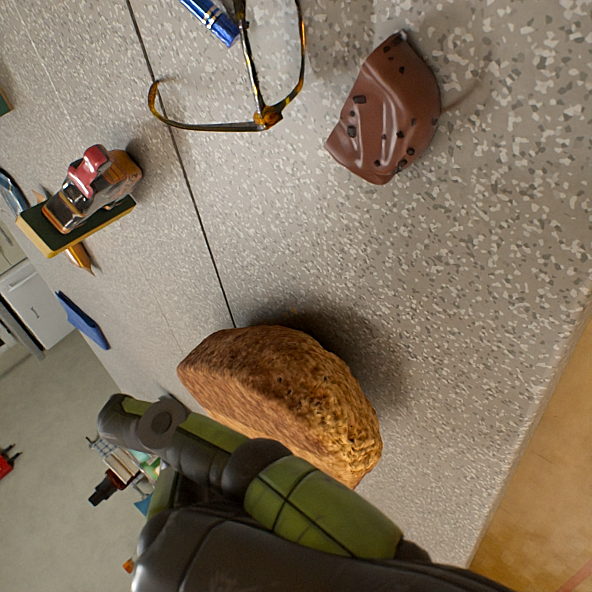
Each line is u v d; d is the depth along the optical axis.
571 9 0.147
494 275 0.231
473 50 0.173
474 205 0.214
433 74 0.188
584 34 0.149
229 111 0.283
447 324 0.276
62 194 0.378
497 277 0.231
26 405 3.419
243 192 0.327
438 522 0.468
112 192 0.374
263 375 0.308
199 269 0.460
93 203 0.369
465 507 0.409
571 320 0.220
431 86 0.184
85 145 0.451
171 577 0.123
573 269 0.202
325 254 0.311
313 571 0.114
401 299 0.289
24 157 0.595
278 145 0.274
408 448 0.409
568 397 1.657
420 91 0.181
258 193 0.317
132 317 0.749
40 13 0.353
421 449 0.395
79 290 0.881
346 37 0.203
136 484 2.945
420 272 0.264
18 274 2.657
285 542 0.122
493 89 0.177
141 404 0.172
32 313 2.819
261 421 0.345
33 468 3.130
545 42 0.157
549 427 1.819
